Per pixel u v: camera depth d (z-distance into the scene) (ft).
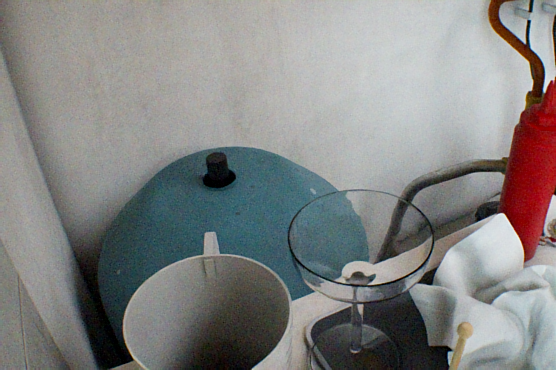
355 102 3.305
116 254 2.175
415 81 3.436
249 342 1.439
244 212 2.066
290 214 2.094
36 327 1.192
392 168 3.769
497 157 4.288
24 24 2.203
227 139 3.033
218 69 2.777
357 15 2.974
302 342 1.600
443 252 1.882
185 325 1.364
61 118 2.522
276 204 2.105
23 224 1.601
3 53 2.210
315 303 1.729
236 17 2.664
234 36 2.717
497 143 4.189
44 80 2.383
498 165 3.214
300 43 2.912
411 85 3.438
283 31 2.826
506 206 1.711
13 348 0.924
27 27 2.216
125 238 2.171
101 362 2.401
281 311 1.247
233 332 1.429
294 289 1.988
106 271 2.190
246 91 2.923
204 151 2.477
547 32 3.782
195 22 2.582
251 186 2.196
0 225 1.261
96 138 2.666
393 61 3.267
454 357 1.210
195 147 2.966
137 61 2.553
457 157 4.040
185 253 1.979
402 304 1.677
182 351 1.391
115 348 3.455
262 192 2.163
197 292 1.333
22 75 2.319
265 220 2.040
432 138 3.796
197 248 1.974
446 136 3.855
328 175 3.527
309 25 2.875
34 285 1.461
